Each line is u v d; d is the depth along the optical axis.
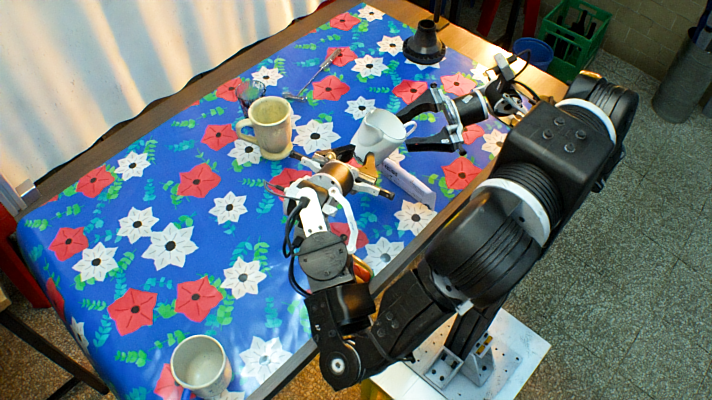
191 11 1.123
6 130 0.926
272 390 0.795
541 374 1.611
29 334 1.138
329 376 0.602
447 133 0.865
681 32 2.299
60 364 1.291
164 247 0.952
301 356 0.830
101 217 0.992
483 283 0.509
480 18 2.710
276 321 0.866
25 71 0.887
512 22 2.395
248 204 1.017
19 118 0.935
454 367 1.127
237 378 0.803
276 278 0.917
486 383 1.129
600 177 0.817
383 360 0.633
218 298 0.890
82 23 0.931
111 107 1.117
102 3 0.948
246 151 1.103
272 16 1.320
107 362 0.814
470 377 1.123
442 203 1.022
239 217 0.997
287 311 0.878
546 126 0.574
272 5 1.296
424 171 1.073
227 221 0.991
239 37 1.298
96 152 1.102
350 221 0.653
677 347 1.651
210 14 1.174
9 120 0.919
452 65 1.290
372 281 0.916
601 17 2.434
